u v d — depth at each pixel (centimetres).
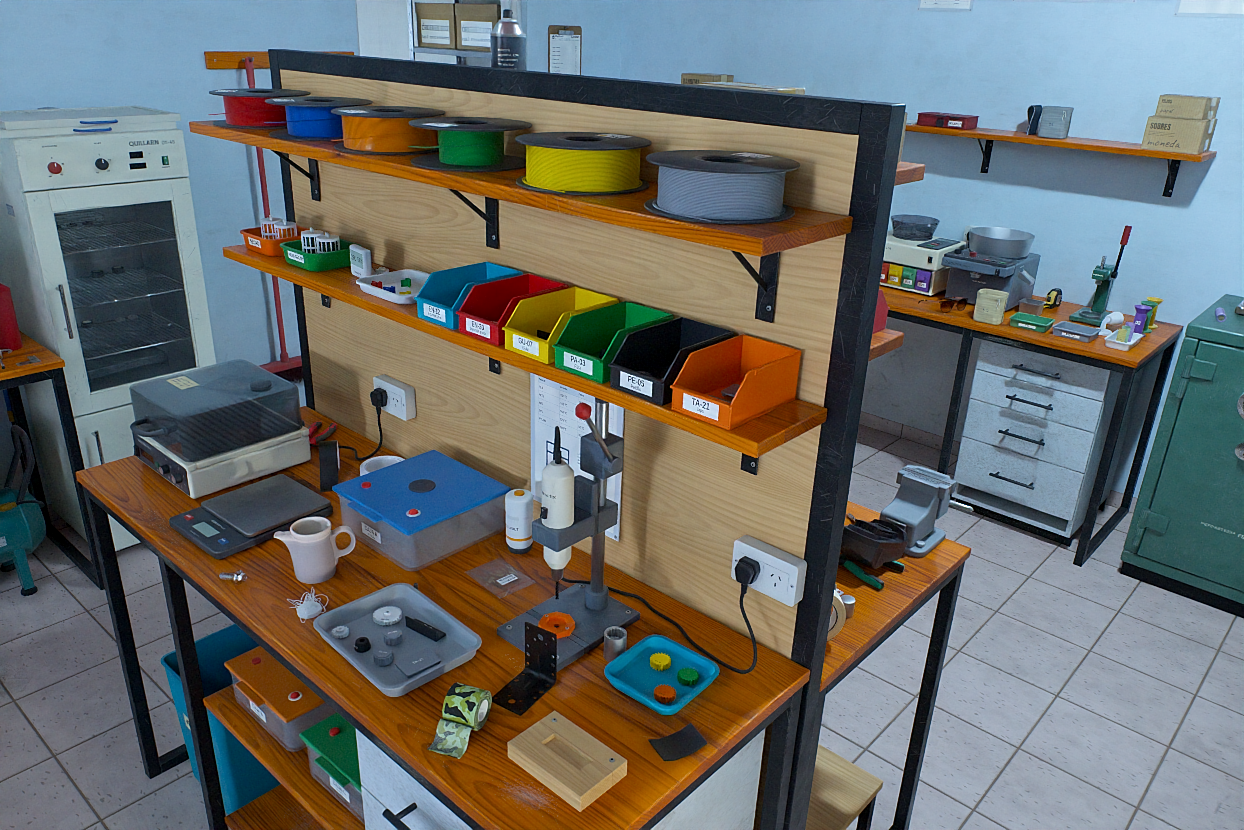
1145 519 321.5
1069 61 351.0
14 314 280.6
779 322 133.6
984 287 358.4
